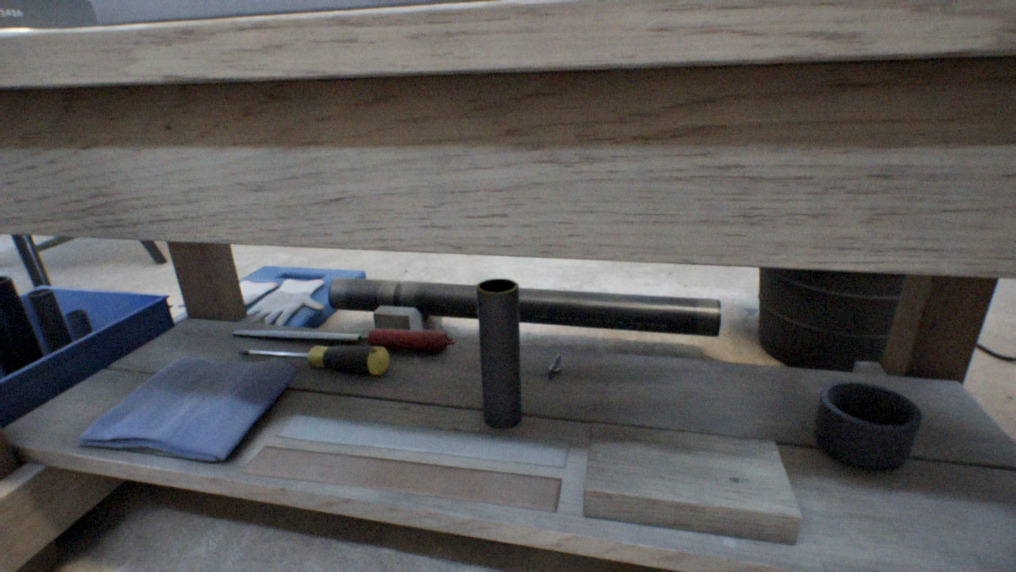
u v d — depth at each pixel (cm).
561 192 27.0
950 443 52.2
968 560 40.5
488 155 27.1
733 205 25.3
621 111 24.9
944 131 22.3
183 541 64.2
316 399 63.1
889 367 67.0
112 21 29.2
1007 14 18.6
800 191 24.4
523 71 23.2
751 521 42.1
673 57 21.5
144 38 26.4
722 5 20.5
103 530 66.2
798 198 24.6
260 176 30.6
